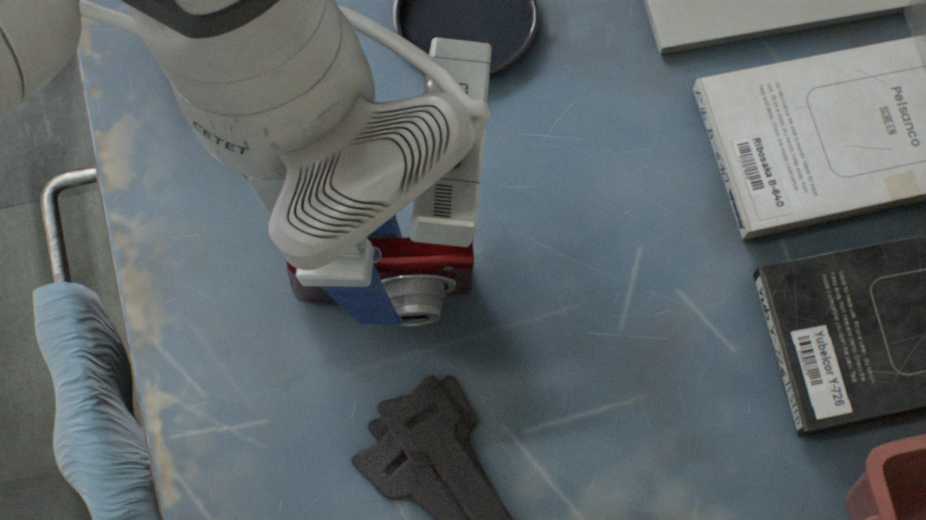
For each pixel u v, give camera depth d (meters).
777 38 0.975
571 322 0.915
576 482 0.887
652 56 0.968
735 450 0.896
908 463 0.834
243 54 0.587
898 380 0.892
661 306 0.920
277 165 0.664
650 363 0.910
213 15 0.537
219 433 0.888
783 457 0.896
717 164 0.948
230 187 0.932
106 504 0.909
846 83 0.947
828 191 0.925
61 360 0.939
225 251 0.920
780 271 0.909
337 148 0.654
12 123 1.793
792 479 0.892
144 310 0.908
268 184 0.698
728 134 0.934
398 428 0.886
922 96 0.946
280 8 0.574
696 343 0.914
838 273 0.910
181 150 0.938
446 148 0.653
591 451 0.893
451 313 0.914
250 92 0.614
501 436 0.894
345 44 0.644
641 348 0.912
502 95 0.956
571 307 0.918
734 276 0.927
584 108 0.956
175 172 0.934
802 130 0.936
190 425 0.889
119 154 0.936
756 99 0.941
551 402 0.901
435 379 0.896
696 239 0.933
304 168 0.652
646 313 0.919
